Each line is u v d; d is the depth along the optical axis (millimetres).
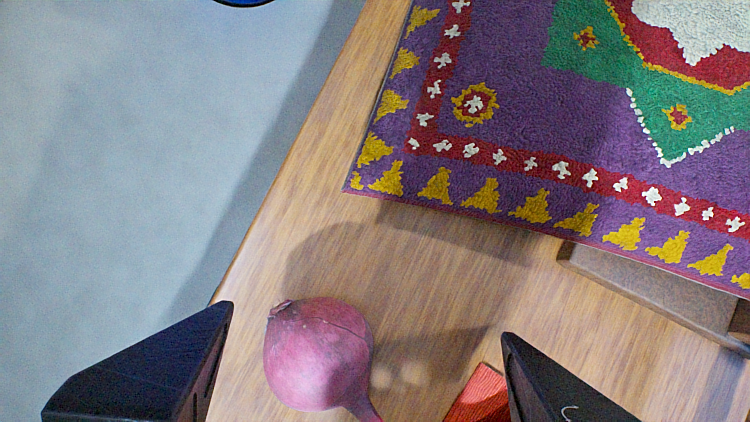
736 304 419
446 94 340
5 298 904
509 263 425
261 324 398
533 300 425
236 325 396
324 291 406
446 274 418
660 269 414
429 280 416
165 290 937
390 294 412
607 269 408
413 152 349
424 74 347
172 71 970
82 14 959
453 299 417
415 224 419
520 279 425
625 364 430
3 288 905
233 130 974
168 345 141
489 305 420
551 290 427
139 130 954
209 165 964
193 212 954
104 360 131
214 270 950
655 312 433
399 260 415
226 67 982
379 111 363
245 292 399
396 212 417
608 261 409
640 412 428
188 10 983
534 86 328
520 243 428
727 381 439
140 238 939
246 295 398
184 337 147
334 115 418
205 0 988
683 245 351
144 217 943
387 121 355
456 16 346
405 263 415
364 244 412
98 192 937
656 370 433
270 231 404
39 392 899
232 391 392
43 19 950
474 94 336
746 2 338
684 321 415
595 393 149
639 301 421
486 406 410
